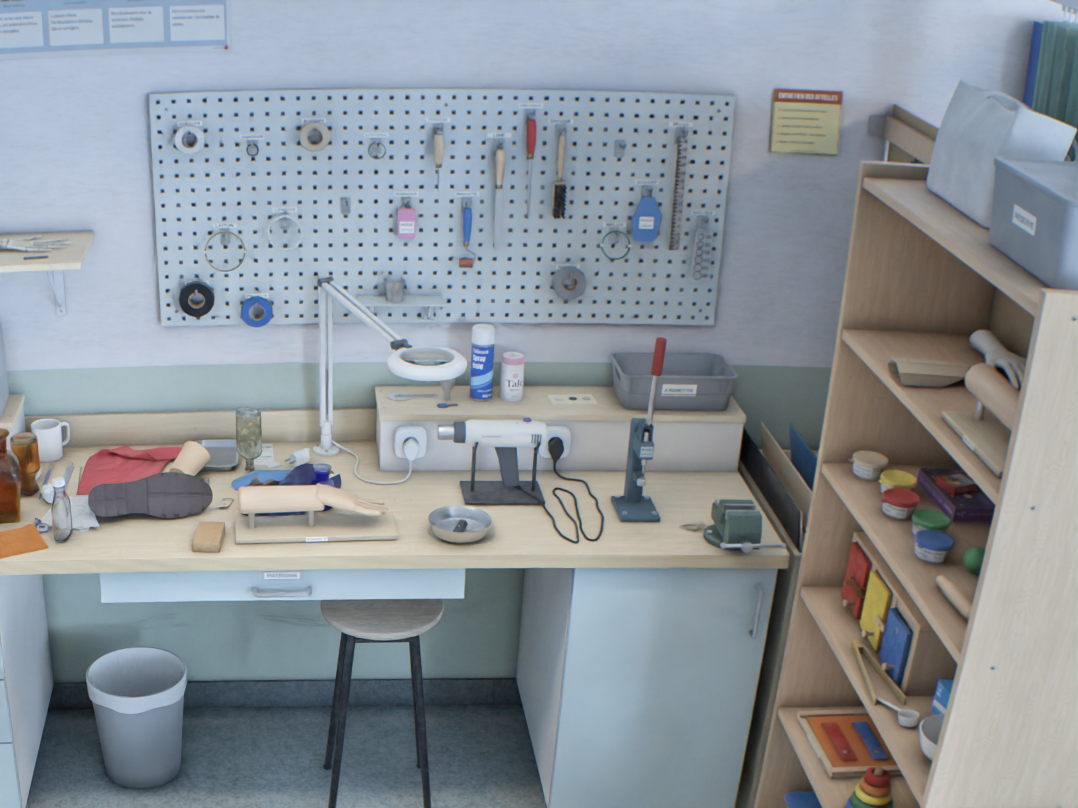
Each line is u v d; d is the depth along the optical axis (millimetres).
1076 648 2528
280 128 3603
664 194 3645
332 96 3552
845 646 3228
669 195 3646
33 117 3627
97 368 4005
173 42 3510
